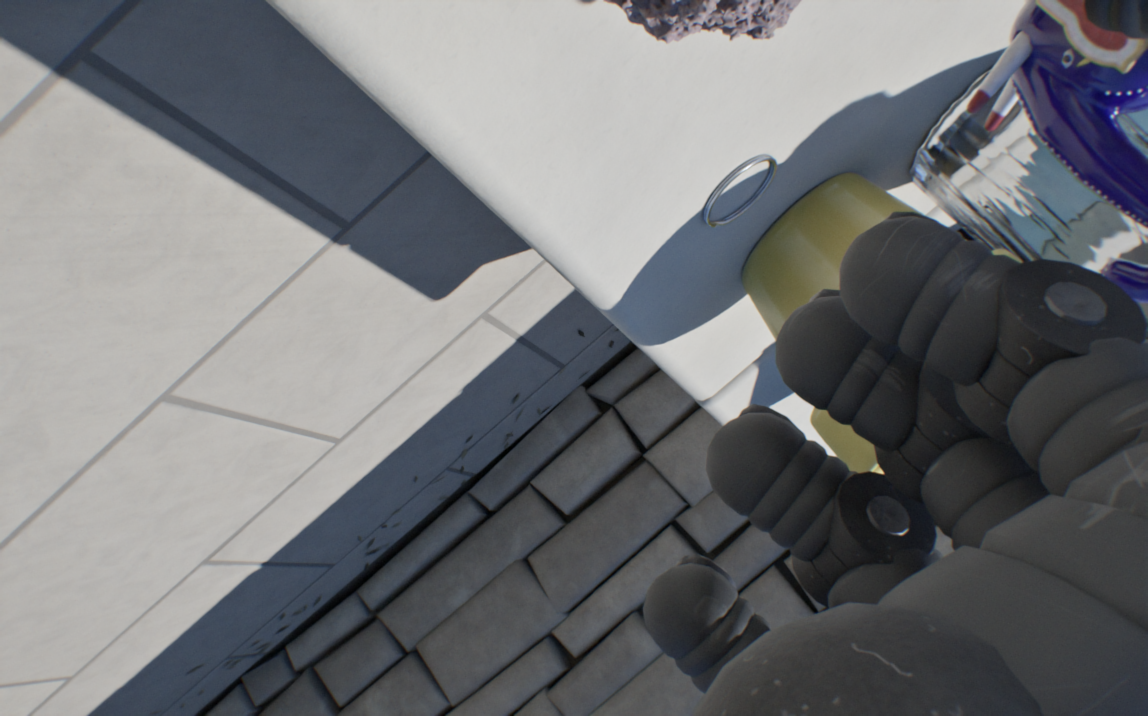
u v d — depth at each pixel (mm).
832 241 367
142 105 804
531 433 2018
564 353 1820
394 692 1984
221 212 962
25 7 676
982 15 352
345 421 1479
